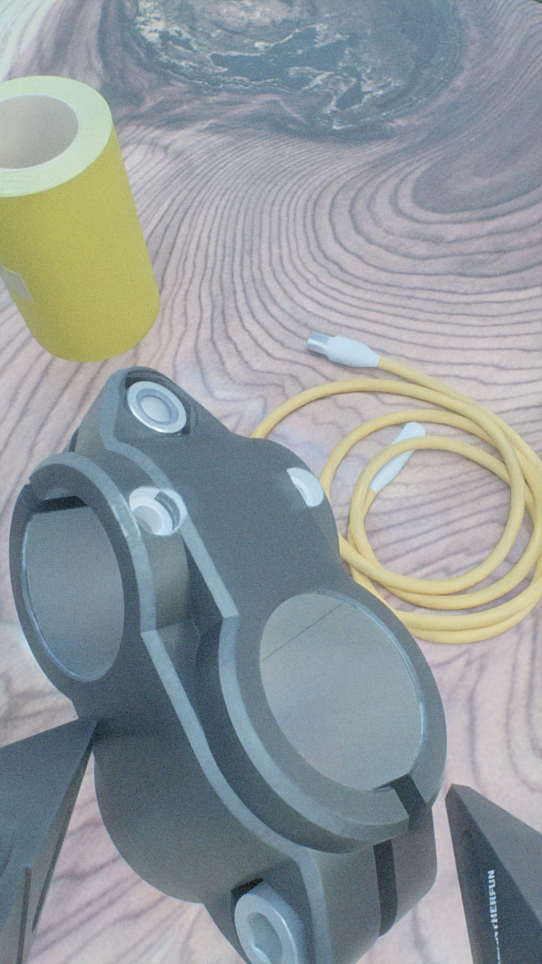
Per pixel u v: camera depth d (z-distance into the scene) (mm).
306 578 150
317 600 154
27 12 554
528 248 425
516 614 320
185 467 150
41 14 552
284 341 402
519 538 343
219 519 146
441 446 355
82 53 528
